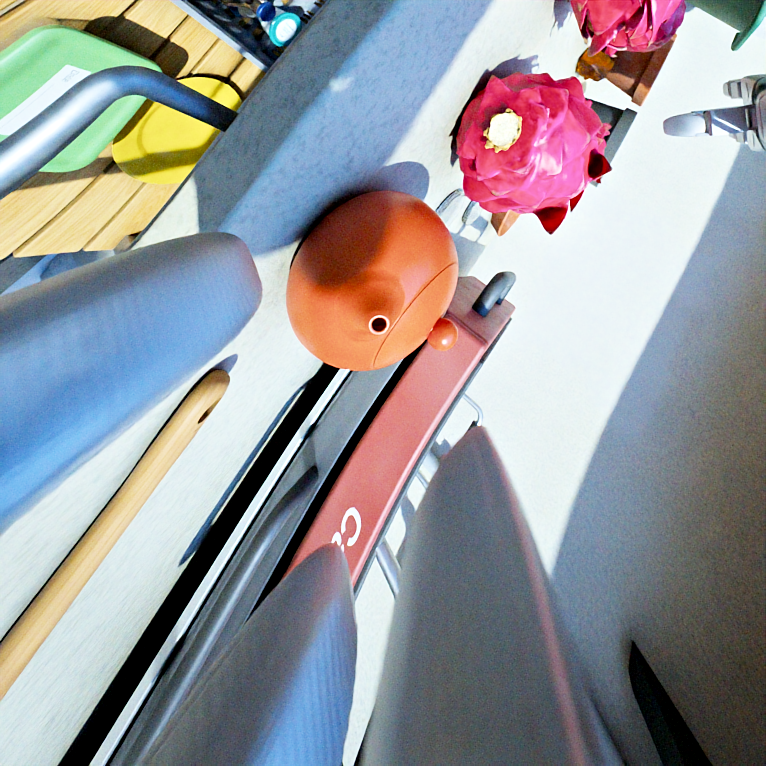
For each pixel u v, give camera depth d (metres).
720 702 0.394
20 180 0.113
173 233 0.128
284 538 0.207
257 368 0.184
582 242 0.593
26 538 0.120
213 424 0.174
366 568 0.204
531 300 0.571
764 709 0.390
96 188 0.623
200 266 0.053
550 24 0.325
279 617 0.053
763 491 0.430
